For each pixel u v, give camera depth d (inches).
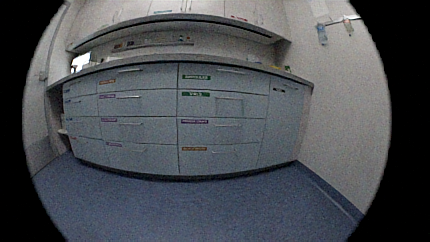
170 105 24.47
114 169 29.00
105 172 27.19
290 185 27.35
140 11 23.52
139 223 15.01
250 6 28.00
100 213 12.44
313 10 14.57
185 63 22.67
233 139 28.71
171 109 24.72
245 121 27.96
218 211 21.80
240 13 28.81
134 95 22.59
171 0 24.20
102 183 22.07
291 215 16.36
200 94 24.81
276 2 27.43
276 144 31.68
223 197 26.45
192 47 40.53
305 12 18.94
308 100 30.04
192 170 29.39
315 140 27.92
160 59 20.59
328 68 19.90
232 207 22.87
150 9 24.09
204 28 37.98
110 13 20.05
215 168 30.24
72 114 19.41
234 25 32.77
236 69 24.47
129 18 23.51
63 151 24.11
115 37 32.45
